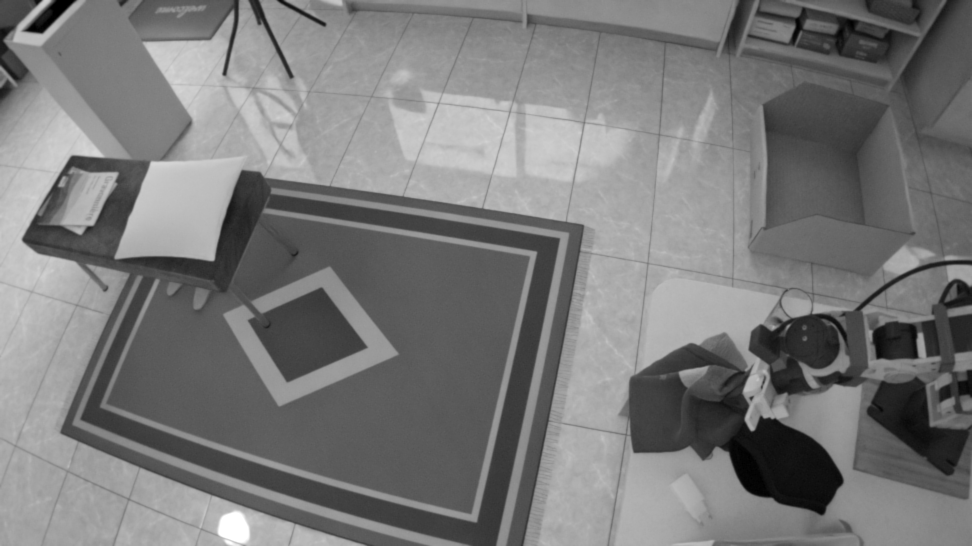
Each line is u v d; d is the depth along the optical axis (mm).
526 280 1899
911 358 614
